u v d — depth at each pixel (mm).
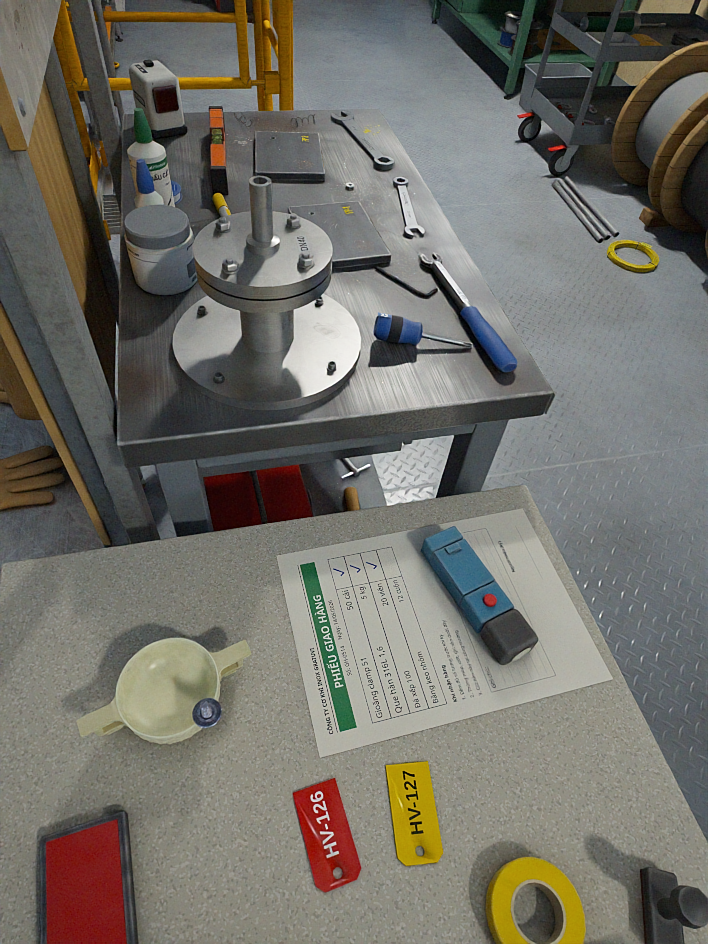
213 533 662
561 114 2812
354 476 1452
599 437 1839
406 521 689
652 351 2123
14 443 1041
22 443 1042
